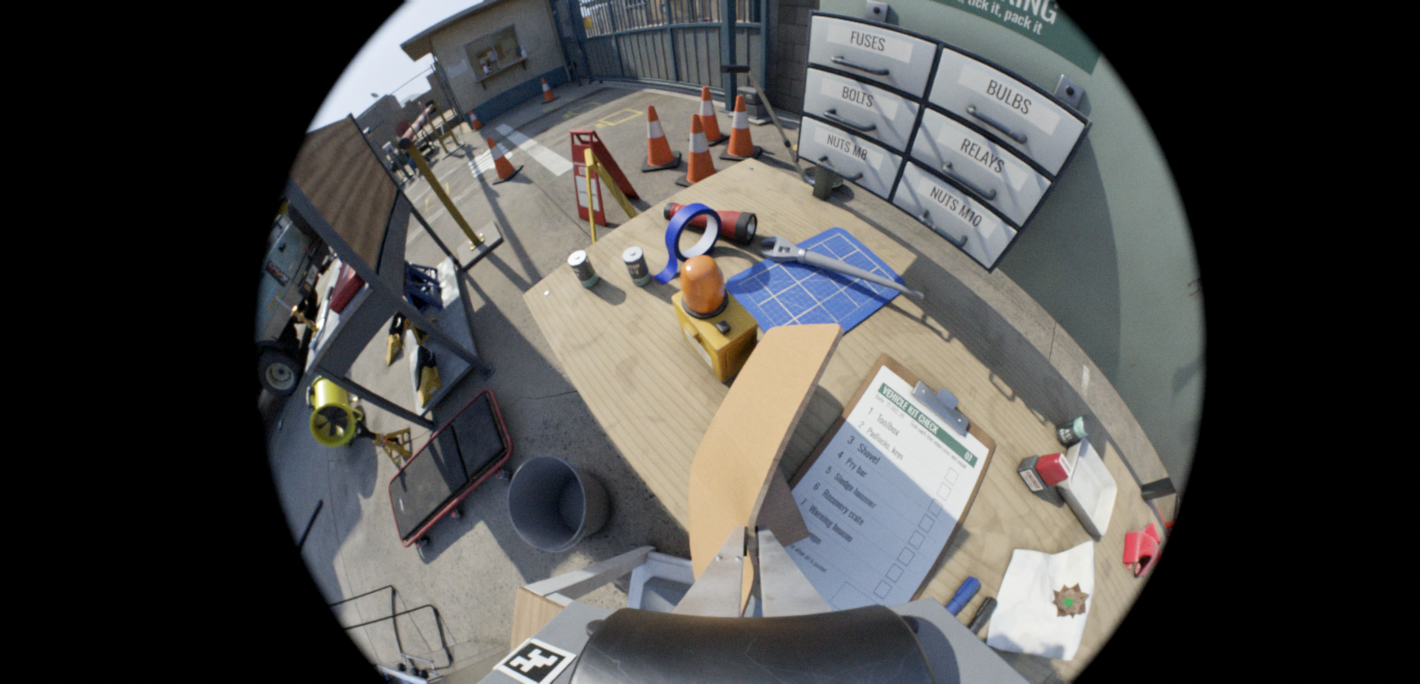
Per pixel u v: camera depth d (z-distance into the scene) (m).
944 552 0.272
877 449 0.344
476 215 2.103
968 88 0.164
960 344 0.413
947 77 0.170
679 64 2.835
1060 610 0.152
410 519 0.830
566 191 2.073
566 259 1.665
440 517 0.876
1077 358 1.213
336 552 0.663
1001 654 0.180
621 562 0.641
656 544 0.961
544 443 1.144
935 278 0.478
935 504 0.303
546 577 0.874
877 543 0.289
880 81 0.223
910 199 0.302
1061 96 0.136
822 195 0.572
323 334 0.518
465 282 1.664
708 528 0.215
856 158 0.319
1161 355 0.154
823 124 0.315
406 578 0.745
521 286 1.587
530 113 3.758
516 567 0.880
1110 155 0.127
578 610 0.051
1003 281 1.507
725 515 0.203
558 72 4.591
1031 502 0.283
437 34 2.041
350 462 1.004
